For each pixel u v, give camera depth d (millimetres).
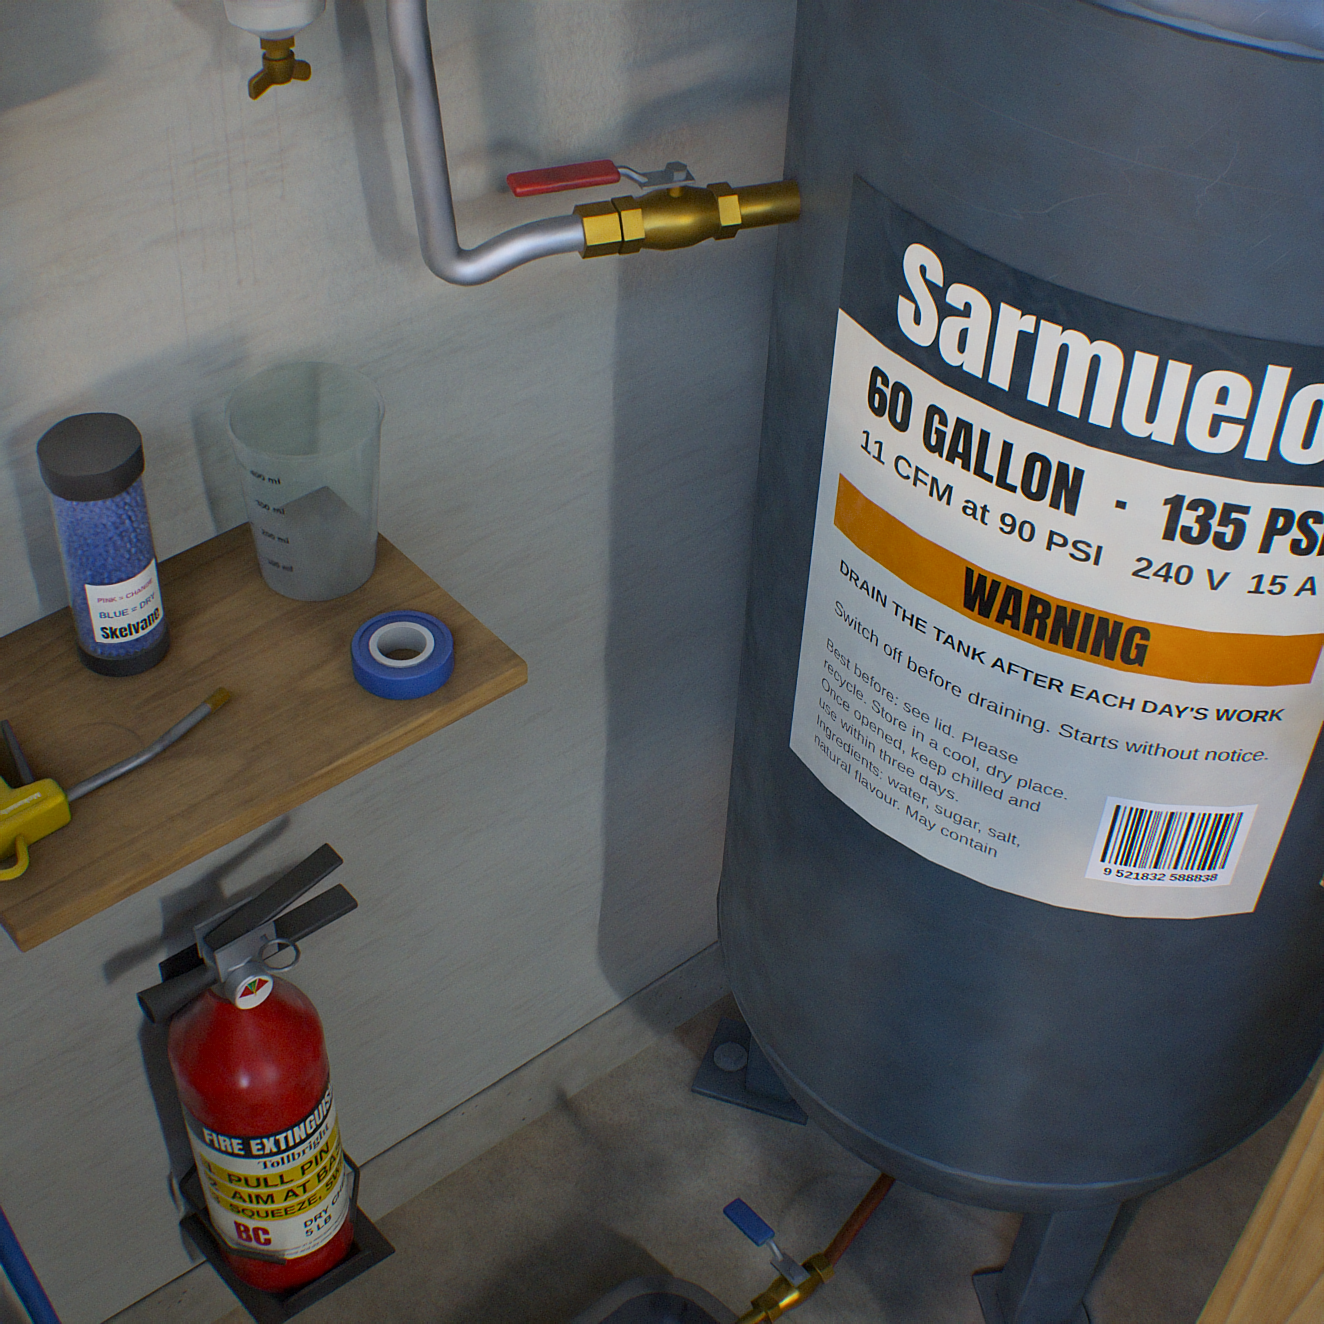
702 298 1341
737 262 1344
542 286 1232
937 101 947
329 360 1147
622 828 1641
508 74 1116
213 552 1150
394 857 1453
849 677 1210
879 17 960
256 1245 1425
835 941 1354
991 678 1124
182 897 1317
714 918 1834
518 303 1226
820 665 1234
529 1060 1757
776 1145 1799
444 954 1568
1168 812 1145
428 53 981
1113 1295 1687
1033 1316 1633
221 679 1072
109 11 919
